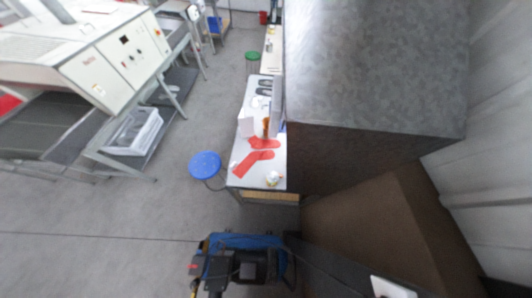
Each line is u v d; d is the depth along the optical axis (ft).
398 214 1.420
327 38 0.889
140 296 3.496
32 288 3.396
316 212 3.478
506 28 1.103
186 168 5.323
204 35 9.892
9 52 2.427
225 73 8.746
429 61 0.928
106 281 3.575
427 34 0.929
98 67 2.998
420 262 1.196
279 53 5.637
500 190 1.043
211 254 2.893
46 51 2.519
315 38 0.884
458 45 0.942
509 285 0.951
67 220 4.151
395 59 0.914
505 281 0.968
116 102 3.410
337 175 1.710
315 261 2.135
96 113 3.175
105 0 3.993
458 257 1.144
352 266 1.299
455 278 1.068
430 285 1.115
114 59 3.288
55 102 3.165
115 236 4.063
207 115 6.805
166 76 7.015
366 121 0.898
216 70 8.822
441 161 1.437
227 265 2.136
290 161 1.409
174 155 5.553
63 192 4.520
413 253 1.255
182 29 5.873
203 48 8.783
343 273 1.425
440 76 0.932
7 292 3.327
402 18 0.920
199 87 7.823
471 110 1.227
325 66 0.886
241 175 2.738
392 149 1.102
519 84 1.001
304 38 0.981
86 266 3.683
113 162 3.512
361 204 1.952
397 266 1.386
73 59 2.611
